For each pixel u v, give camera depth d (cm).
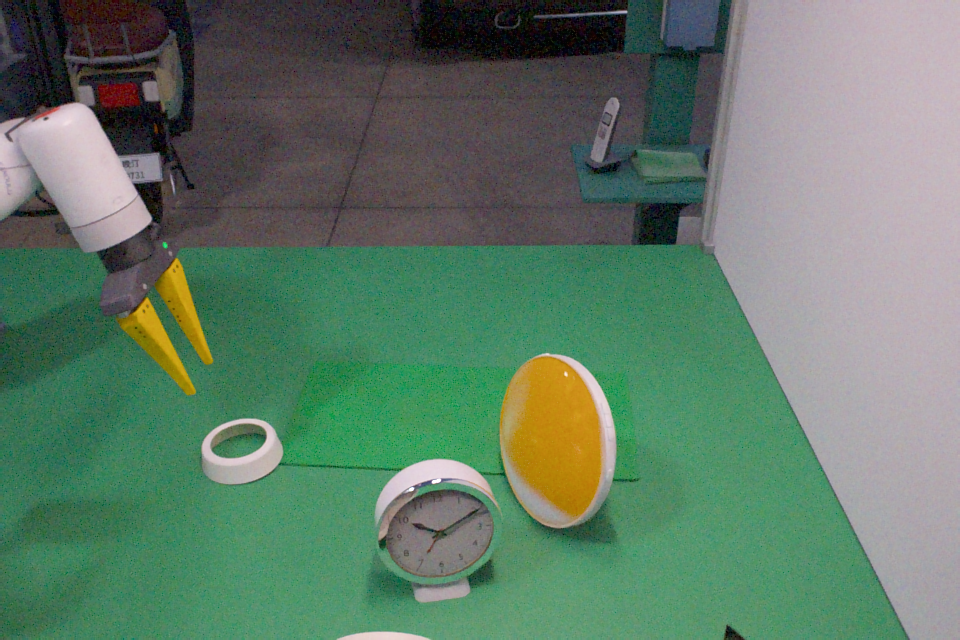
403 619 86.5
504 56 573.0
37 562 93.2
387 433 110.3
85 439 110.4
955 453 75.9
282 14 677.9
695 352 125.9
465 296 139.8
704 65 551.8
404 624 86.0
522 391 96.5
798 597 88.5
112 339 129.9
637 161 208.7
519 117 471.7
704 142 437.9
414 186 394.2
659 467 105.2
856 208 95.2
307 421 112.5
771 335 122.4
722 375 121.0
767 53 123.6
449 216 367.3
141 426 112.5
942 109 77.8
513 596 88.9
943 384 77.8
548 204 376.7
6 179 85.5
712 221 150.1
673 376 120.9
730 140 141.4
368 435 110.0
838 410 100.1
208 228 359.3
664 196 193.6
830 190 102.1
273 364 124.1
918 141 82.0
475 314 135.1
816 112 106.1
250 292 141.4
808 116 108.7
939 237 78.4
